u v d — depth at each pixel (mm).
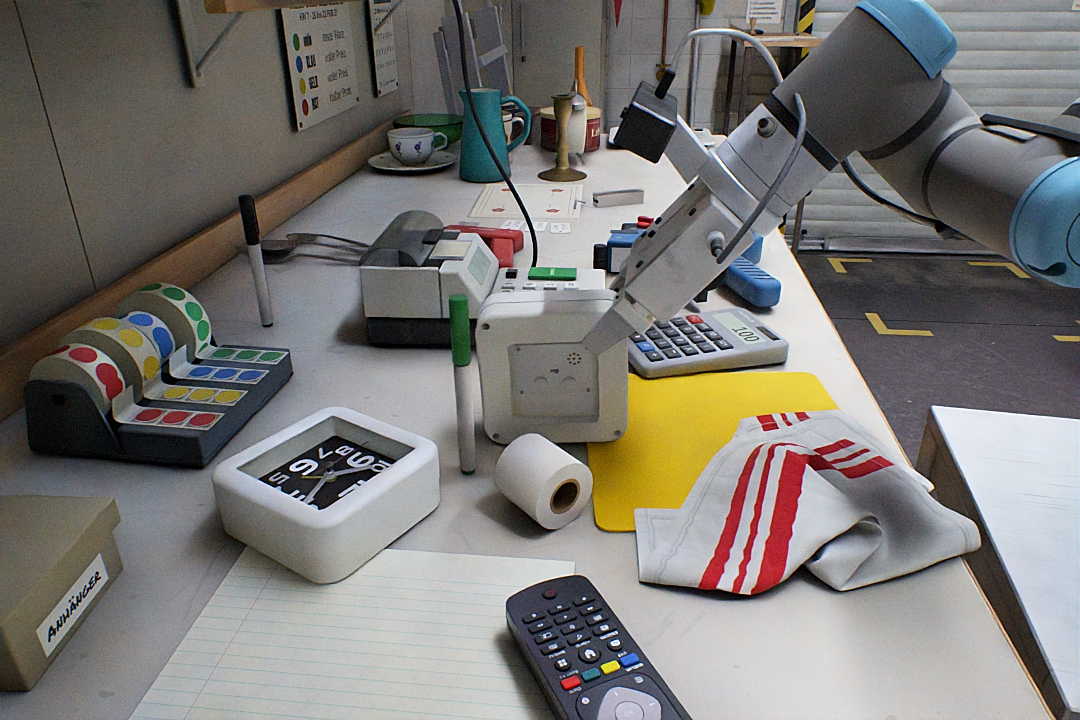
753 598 451
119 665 410
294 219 1165
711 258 488
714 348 704
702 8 3343
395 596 453
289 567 470
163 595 457
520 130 1649
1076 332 2926
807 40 2929
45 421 575
